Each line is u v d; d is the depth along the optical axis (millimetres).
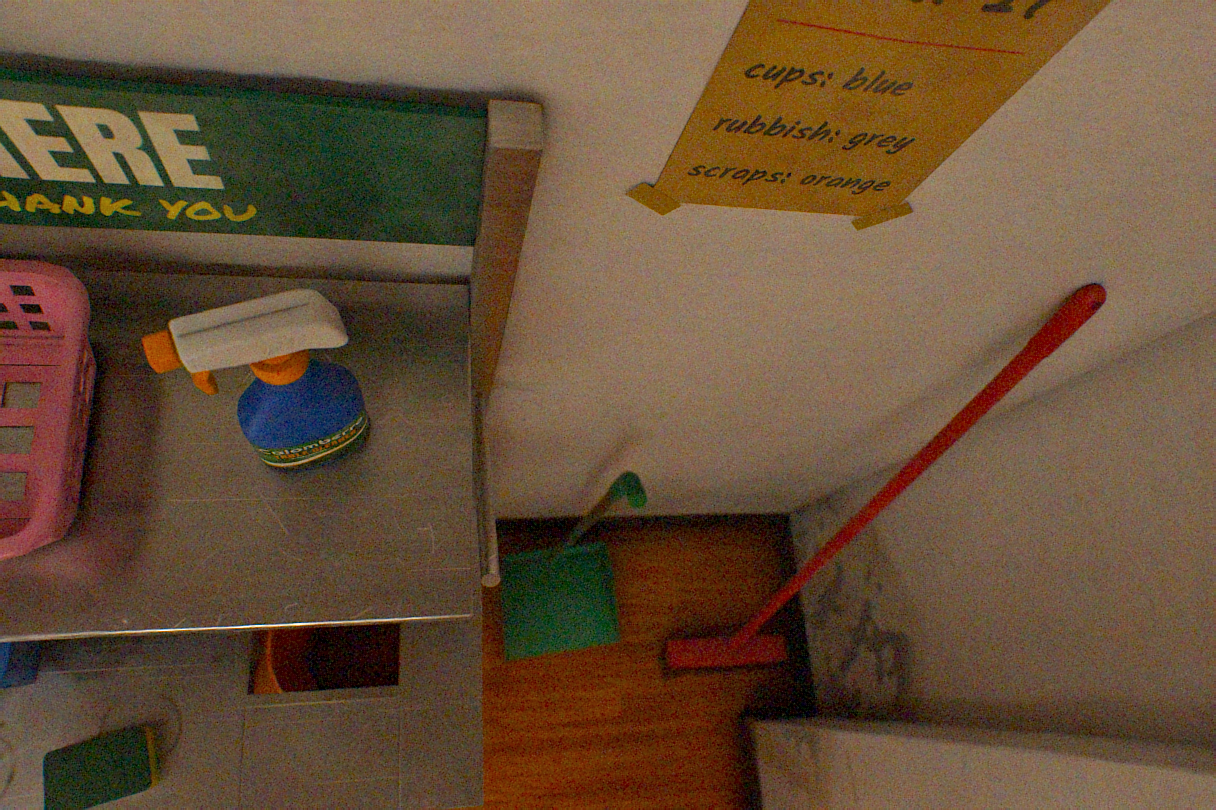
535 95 503
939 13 456
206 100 456
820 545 1801
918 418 1238
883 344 937
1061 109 547
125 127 472
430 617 616
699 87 505
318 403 532
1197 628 923
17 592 567
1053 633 1134
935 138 567
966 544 1319
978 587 1290
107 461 605
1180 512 943
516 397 1036
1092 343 975
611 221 646
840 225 675
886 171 602
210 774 900
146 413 621
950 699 1357
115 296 644
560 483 1516
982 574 1281
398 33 450
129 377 627
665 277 743
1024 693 1188
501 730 1755
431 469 650
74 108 455
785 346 924
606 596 1885
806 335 897
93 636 578
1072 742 1003
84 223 564
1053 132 571
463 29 450
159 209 553
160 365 422
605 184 597
